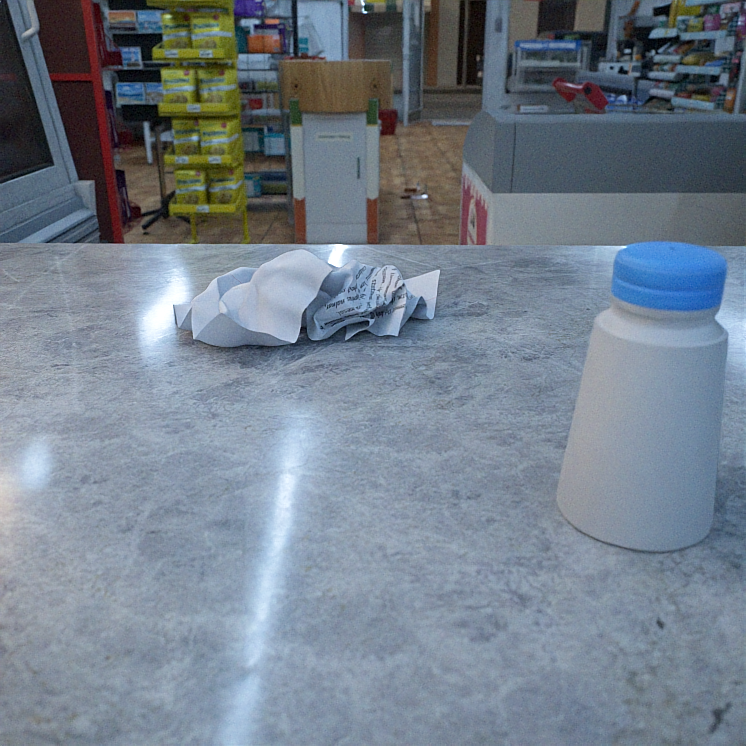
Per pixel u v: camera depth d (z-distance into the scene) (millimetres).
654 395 268
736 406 405
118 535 298
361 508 315
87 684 227
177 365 460
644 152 1796
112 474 341
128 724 214
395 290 499
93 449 362
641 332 267
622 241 1880
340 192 4090
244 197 4003
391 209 5127
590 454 289
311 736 210
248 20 7903
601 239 1878
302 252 484
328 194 4095
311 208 4124
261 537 296
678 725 213
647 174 1816
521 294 594
